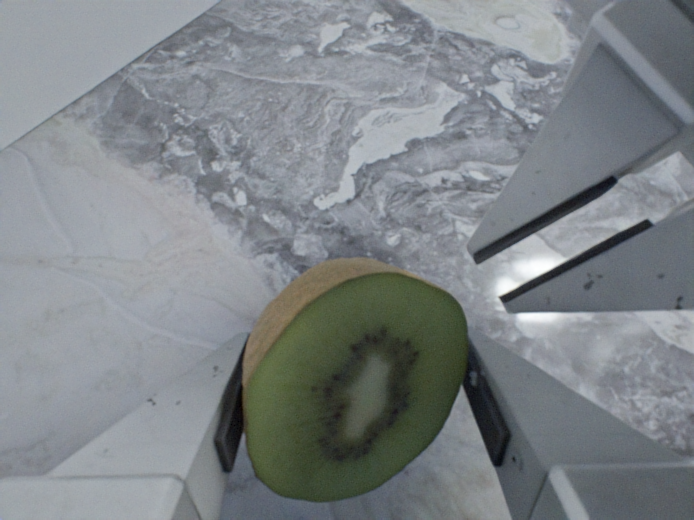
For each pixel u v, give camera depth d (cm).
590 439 6.2
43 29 29.5
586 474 5.3
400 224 29.6
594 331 26.3
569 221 29.9
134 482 5.4
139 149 32.4
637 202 30.6
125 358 25.3
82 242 28.8
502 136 33.3
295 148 32.6
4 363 25.1
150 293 27.2
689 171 31.9
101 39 33.3
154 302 26.9
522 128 33.7
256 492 22.3
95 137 32.9
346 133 33.3
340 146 32.7
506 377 7.7
